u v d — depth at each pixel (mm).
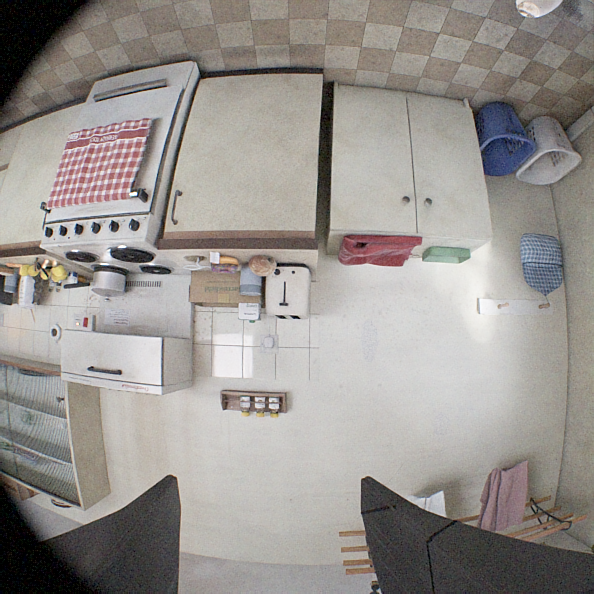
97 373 1130
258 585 1196
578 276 1678
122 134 991
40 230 1062
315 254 1194
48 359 1436
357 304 1669
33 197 1075
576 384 1640
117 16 809
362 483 92
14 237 1038
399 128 1425
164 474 1439
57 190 941
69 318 1484
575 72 1144
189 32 1027
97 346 1146
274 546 1440
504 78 1321
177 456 1464
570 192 1702
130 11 810
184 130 1242
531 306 1748
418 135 1429
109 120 1065
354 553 1475
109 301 1355
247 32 1092
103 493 1292
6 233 1033
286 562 1430
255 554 1420
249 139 1209
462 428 1631
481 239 1406
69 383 1190
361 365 1629
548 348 1743
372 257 1611
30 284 1264
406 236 1381
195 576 1167
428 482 1573
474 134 1467
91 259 1143
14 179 1070
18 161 1084
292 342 1605
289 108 1246
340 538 1483
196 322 1569
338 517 1502
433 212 1378
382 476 1557
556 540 1371
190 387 1527
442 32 1096
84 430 1256
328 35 1151
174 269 1430
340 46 1219
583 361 1601
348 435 1573
